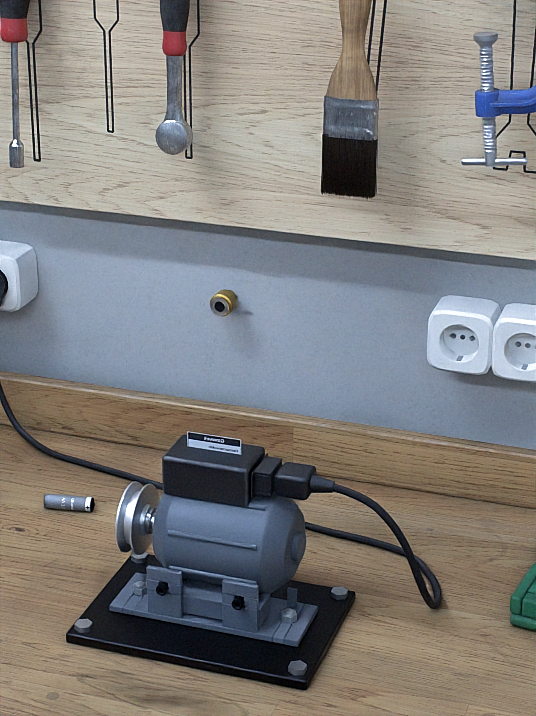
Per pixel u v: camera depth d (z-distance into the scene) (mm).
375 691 1309
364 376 1655
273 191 1572
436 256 1578
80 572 1481
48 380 1738
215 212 1601
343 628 1396
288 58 1514
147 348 1728
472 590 1455
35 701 1295
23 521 1570
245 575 1358
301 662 1321
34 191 1660
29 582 1465
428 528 1560
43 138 1633
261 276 1650
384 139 1514
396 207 1536
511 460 1583
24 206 1711
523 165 1478
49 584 1462
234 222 1598
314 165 1547
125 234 1683
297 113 1532
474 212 1512
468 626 1399
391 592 1451
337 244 1608
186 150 1585
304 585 1443
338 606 1410
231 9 1514
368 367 1650
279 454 1668
